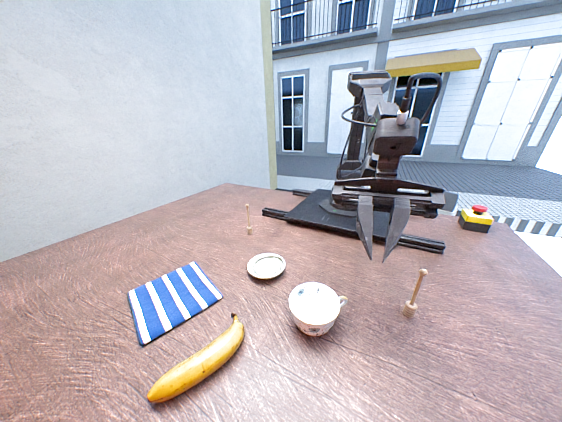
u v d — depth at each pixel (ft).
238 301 1.381
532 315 1.245
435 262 1.729
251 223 2.472
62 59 3.613
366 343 1.104
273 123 10.760
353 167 2.323
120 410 0.860
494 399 0.873
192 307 1.298
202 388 0.927
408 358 1.030
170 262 1.790
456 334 1.142
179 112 5.805
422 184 0.891
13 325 1.241
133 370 1.000
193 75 6.018
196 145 6.523
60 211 3.908
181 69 5.650
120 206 4.830
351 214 2.317
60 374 0.989
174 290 1.451
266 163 10.778
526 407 0.847
